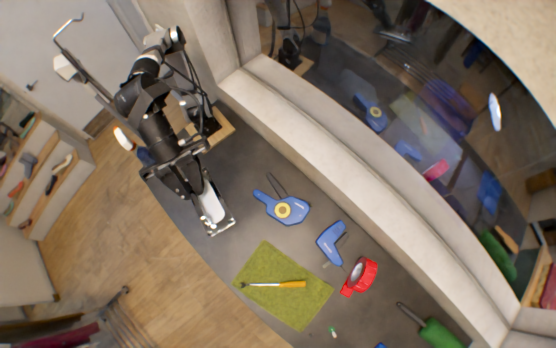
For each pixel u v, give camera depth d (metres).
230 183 0.768
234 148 0.808
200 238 0.715
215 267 0.681
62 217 1.725
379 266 0.641
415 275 0.582
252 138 0.816
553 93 0.059
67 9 0.852
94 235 1.645
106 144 1.942
